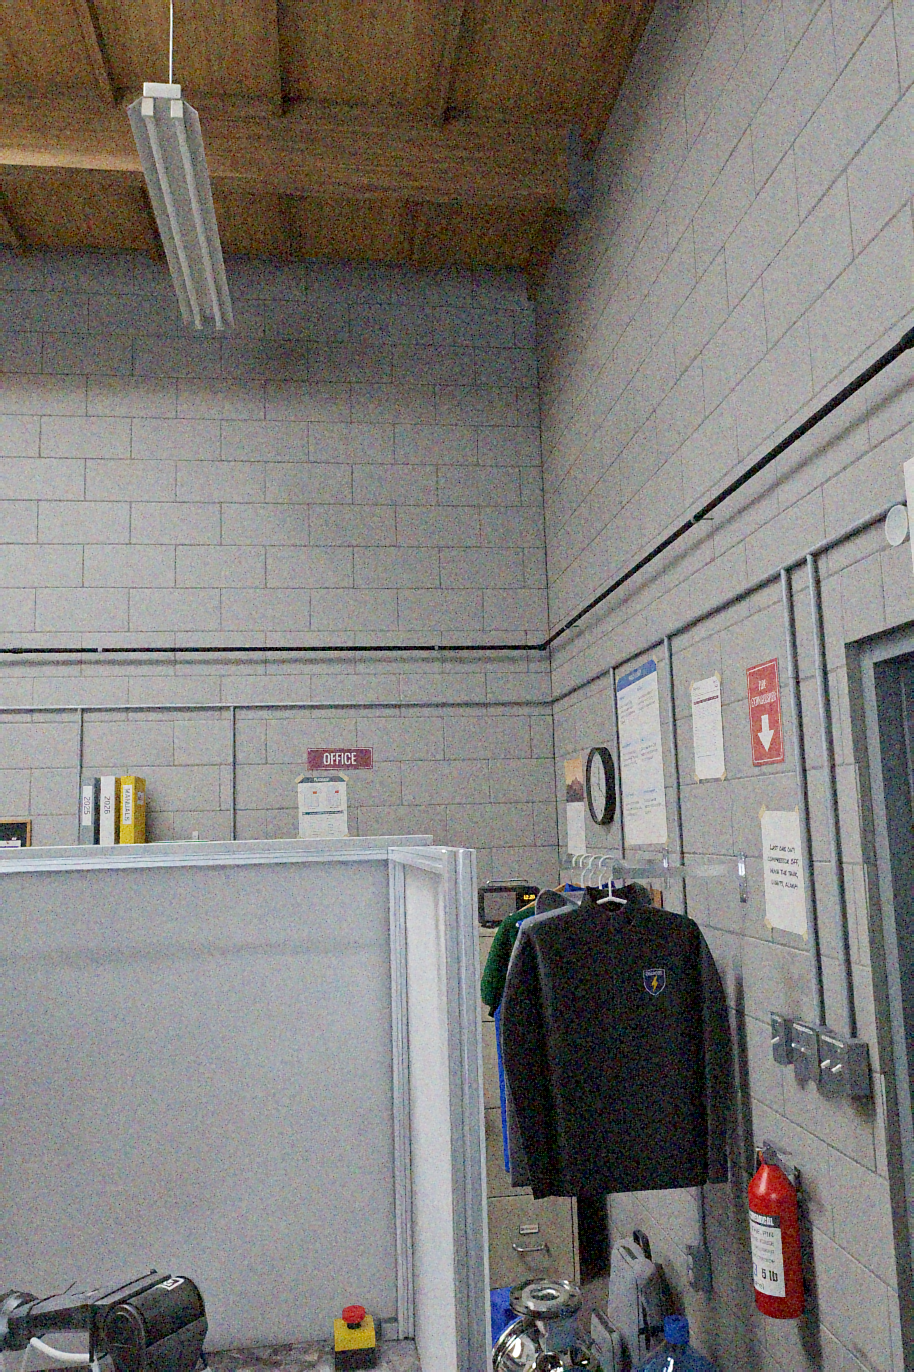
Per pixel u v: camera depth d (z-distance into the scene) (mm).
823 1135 2226
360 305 4936
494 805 4682
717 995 2626
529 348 5022
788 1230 2275
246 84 3791
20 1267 1753
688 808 3024
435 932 1488
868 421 2012
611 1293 3218
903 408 1892
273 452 4777
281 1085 1859
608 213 3781
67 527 4604
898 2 1893
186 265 3553
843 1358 2156
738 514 2641
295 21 3503
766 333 2468
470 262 5032
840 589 2132
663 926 2657
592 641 4067
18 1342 1123
